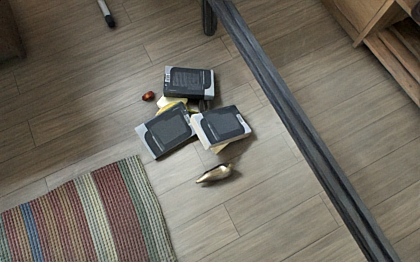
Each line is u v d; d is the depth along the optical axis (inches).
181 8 39.89
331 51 36.94
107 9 39.01
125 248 28.75
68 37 38.45
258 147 32.53
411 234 28.95
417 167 31.37
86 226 29.57
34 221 29.74
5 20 36.02
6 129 33.86
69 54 37.48
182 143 32.87
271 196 30.56
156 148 31.17
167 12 39.68
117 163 31.80
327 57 36.63
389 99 34.36
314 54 36.82
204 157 32.23
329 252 28.50
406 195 30.33
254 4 39.91
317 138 23.66
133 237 29.05
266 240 29.01
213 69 36.30
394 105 34.07
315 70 35.98
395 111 33.79
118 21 39.27
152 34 38.40
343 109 34.01
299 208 30.07
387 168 31.40
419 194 30.34
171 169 31.81
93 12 39.90
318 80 35.46
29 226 29.57
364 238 20.87
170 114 30.58
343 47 37.12
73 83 35.93
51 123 34.04
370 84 35.13
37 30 38.95
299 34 37.98
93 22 39.28
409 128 33.00
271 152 32.29
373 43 34.69
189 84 33.24
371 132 32.92
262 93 34.96
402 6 28.74
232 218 29.83
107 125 33.82
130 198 30.41
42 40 38.35
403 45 34.51
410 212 29.71
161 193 30.89
